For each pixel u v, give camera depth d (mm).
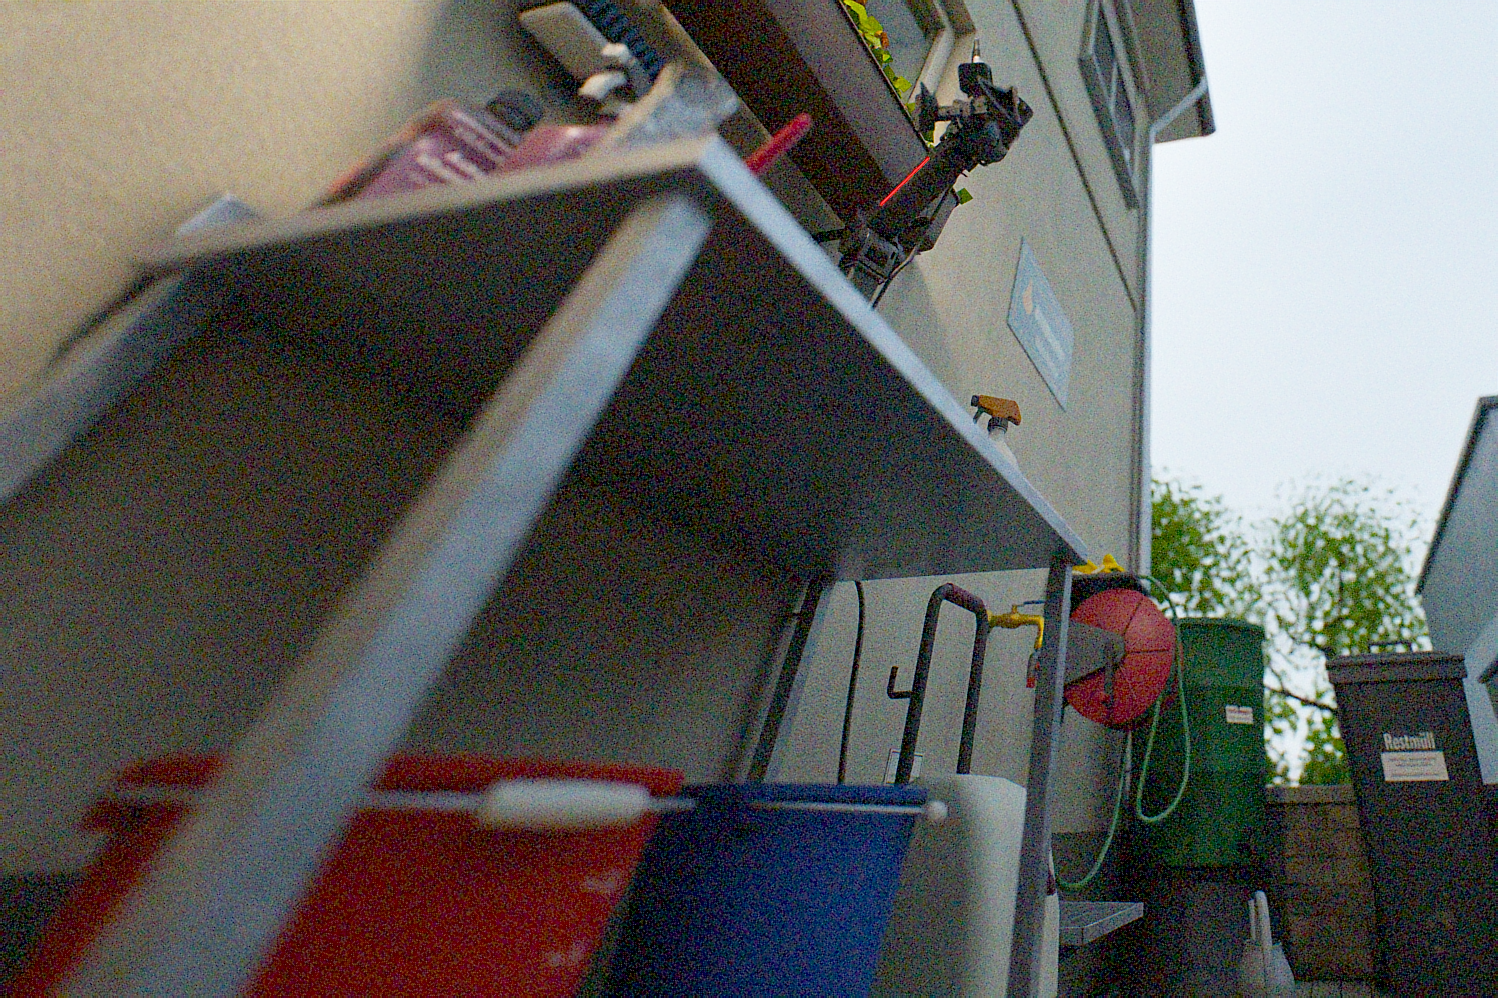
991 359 2022
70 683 459
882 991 888
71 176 486
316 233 469
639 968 582
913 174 1112
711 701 941
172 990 207
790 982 591
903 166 1230
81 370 446
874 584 1331
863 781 1225
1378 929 2256
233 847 223
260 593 548
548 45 807
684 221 430
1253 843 2188
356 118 646
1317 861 2568
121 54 515
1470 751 2188
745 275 508
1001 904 943
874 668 1297
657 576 886
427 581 281
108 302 494
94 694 468
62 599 460
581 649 783
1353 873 2526
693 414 678
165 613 501
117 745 474
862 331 571
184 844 226
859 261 1044
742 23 946
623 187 437
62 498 465
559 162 588
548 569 759
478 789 386
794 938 604
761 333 568
